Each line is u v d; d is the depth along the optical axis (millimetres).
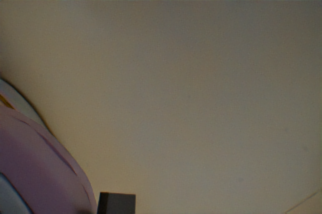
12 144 84
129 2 174
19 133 90
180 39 167
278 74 150
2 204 81
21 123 97
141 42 177
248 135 164
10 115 99
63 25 197
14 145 84
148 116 188
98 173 217
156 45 173
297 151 155
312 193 157
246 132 164
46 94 219
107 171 213
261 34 149
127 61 184
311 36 139
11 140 85
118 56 186
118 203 92
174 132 183
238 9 150
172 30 167
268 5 144
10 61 227
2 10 217
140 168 200
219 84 164
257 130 161
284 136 156
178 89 175
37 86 221
